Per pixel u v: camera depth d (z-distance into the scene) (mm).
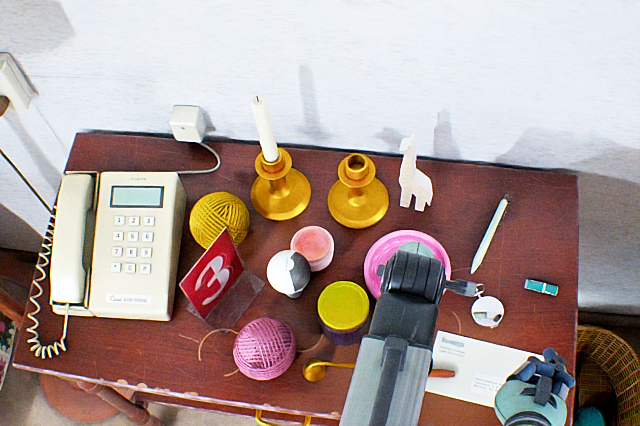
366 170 1111
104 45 1095
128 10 1014
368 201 1194
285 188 1204
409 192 1156
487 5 910
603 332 1675
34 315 1169
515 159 1224
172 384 1108
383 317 792
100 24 1049
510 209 1189
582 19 900
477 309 1111
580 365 1805
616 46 932
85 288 1150
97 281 1133
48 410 1852
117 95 1216
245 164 1257
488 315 1103
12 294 1998
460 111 1127
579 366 1805
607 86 1011
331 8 961
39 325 1161
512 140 1175
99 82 1188
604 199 1295
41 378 1865
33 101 1266
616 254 1488
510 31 946
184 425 1818
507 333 1105
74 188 1148
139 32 1057
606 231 1403
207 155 1270
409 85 1088
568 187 1198
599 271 1575
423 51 1013
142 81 1171
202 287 1076
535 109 1091
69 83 1200
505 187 1206
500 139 1178
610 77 992
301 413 1080
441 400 1070
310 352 1116
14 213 1746
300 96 1153
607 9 874
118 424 1828
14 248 1975
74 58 1134
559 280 1133
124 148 1288
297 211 1207
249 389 1098
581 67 985
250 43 1051
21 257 2004
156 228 1145
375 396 685
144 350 1133
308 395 1088
